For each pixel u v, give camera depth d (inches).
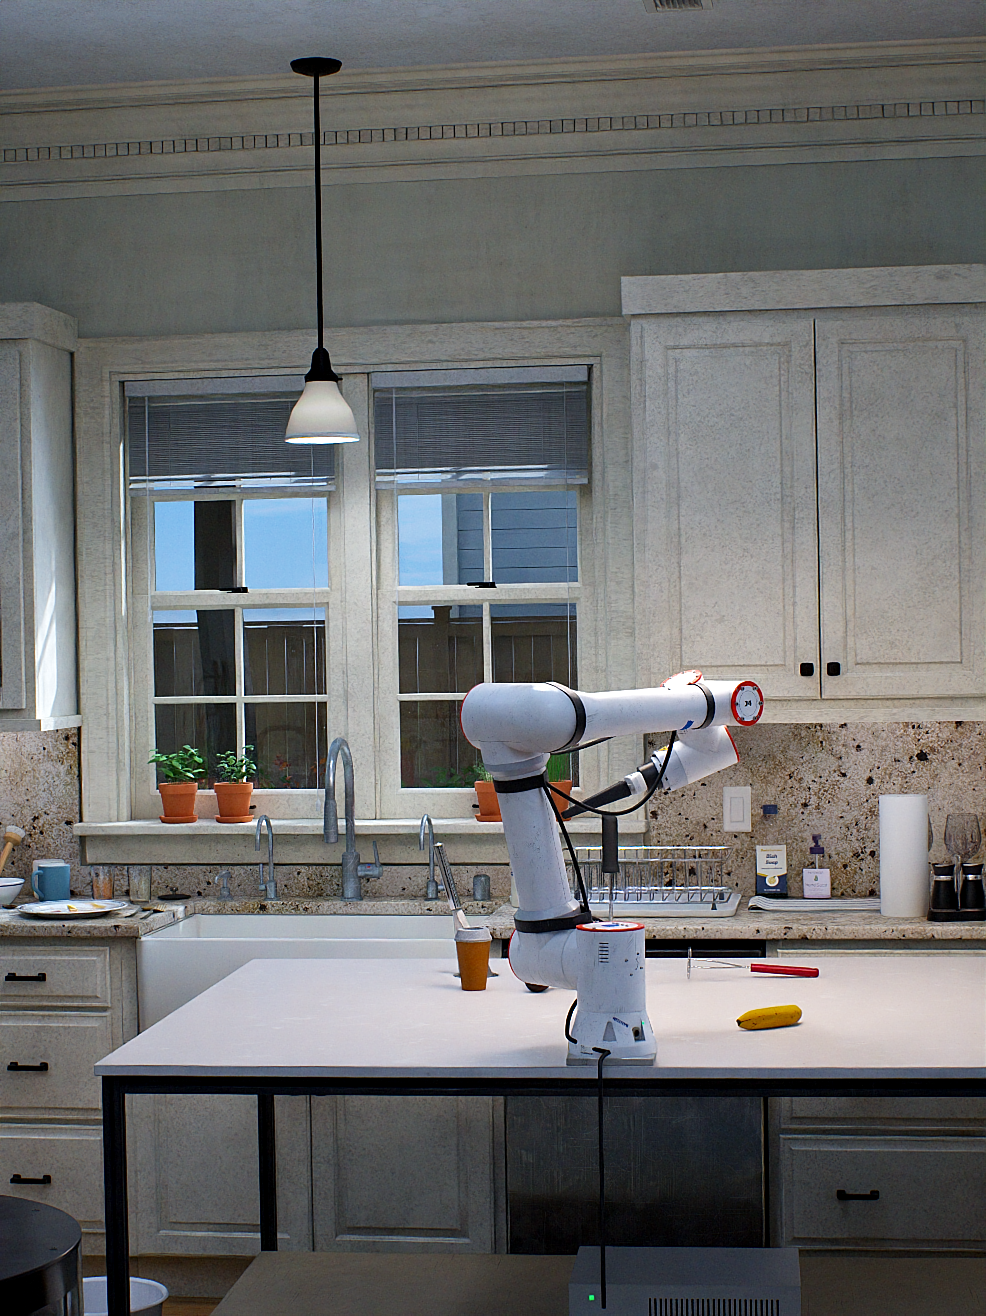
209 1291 225.36
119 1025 223.34
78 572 247.13
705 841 237.39
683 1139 213.75
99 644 247.27
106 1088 158.96
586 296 239.43
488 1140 217.13
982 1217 210.25
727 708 163.08
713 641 224.44
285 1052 162.24
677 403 224.75
